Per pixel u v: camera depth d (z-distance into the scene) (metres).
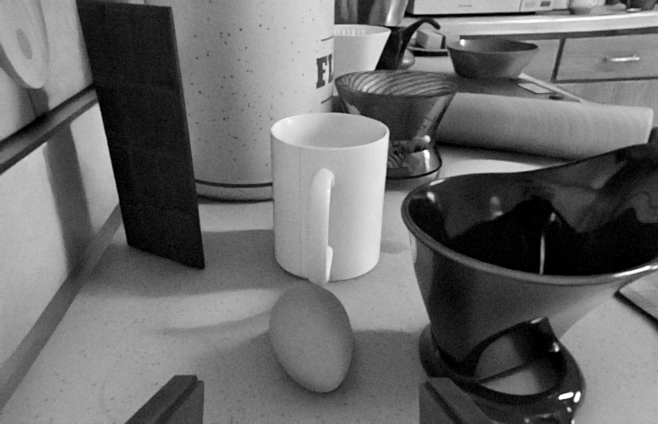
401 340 0.289
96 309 0.315
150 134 0.320
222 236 0.397
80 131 0.359
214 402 0.249
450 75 0.966
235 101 0.409
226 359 0.275
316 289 0.259
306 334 0.240
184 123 0.306
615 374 0.271
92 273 0.351
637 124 0.503
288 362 0.244
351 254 0.335
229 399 0.251
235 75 0.400
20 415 0.246
